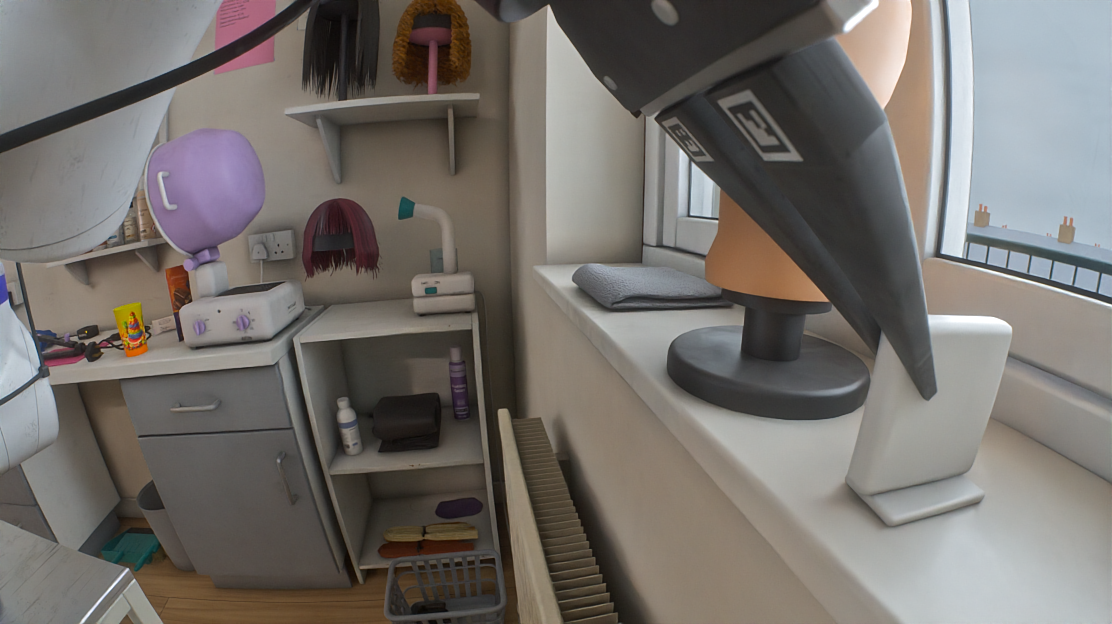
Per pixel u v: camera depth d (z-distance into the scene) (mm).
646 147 726
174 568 1110
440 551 1277
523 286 1107
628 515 426
